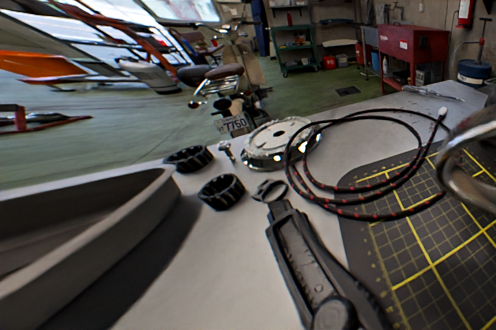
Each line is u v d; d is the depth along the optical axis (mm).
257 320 73
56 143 1052
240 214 118
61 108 1379
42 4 1543
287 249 98
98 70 1720
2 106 1144
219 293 79
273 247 96
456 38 1834
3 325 71
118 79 1717
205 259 89
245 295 79
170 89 1767
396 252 117
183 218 107
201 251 92
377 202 150
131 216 91
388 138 234
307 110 1793
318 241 107
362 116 267
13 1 1474
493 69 1638
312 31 2534
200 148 154
